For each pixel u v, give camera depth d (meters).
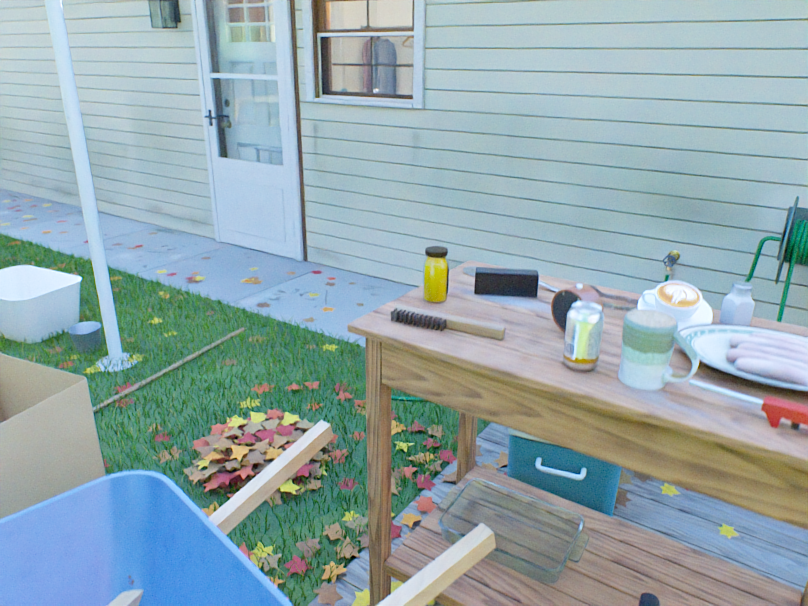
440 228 3.974
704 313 1.384
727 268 3.102
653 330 1.077
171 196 5.420
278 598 1.013
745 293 1.353
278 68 4.265
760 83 2.797
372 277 4.389
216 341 3.346
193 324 3.584
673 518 2.128
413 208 4.044
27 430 1.508
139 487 1.306
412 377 1.368
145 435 2.510
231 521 1.431
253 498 1.470
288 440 2.439
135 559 1.290
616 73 3.120
